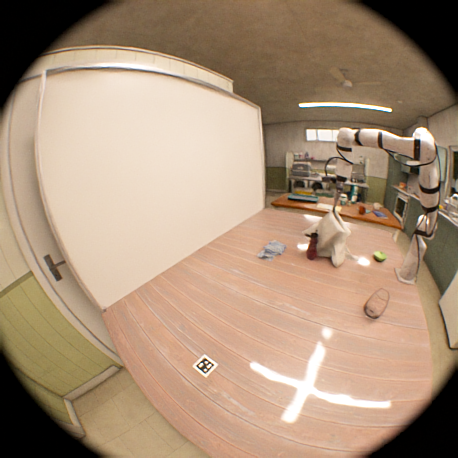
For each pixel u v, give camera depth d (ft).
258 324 1.527
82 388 1.177
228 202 3.681
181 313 1.716
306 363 1.007
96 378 1.645
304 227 3.706
